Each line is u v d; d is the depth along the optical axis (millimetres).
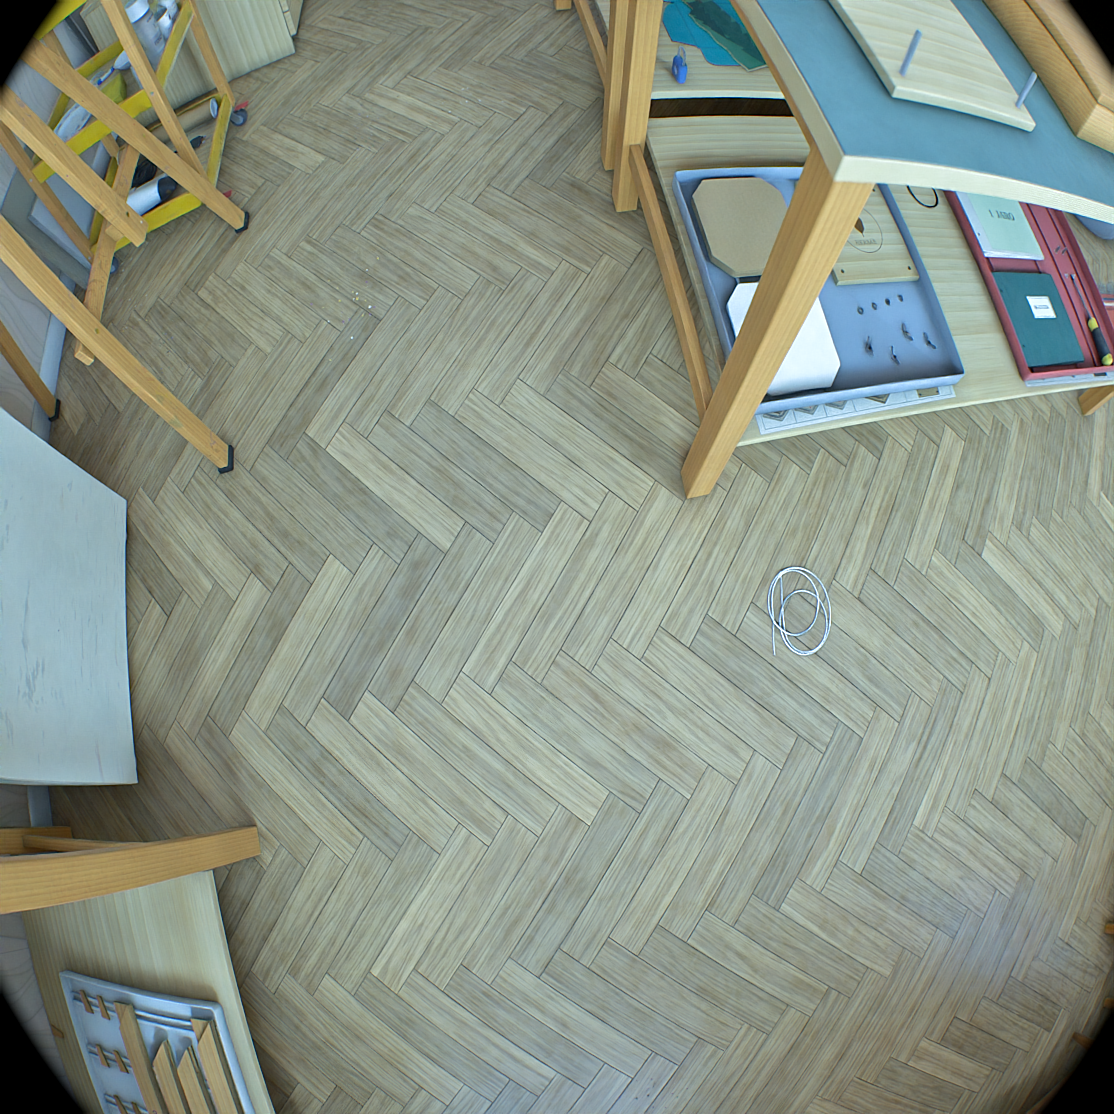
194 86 1351
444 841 971
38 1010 662
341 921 933
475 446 1122
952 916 919
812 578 1071
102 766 812
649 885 956
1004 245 1002
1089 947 861
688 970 920
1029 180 372
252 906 930
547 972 921
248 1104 655
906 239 993
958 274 1003
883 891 941
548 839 974
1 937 641
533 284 1199
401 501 1099
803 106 393
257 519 1091
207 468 1115
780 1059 871
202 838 771
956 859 946
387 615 1054
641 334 1174
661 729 1015
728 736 1011
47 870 412
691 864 963
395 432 1128
